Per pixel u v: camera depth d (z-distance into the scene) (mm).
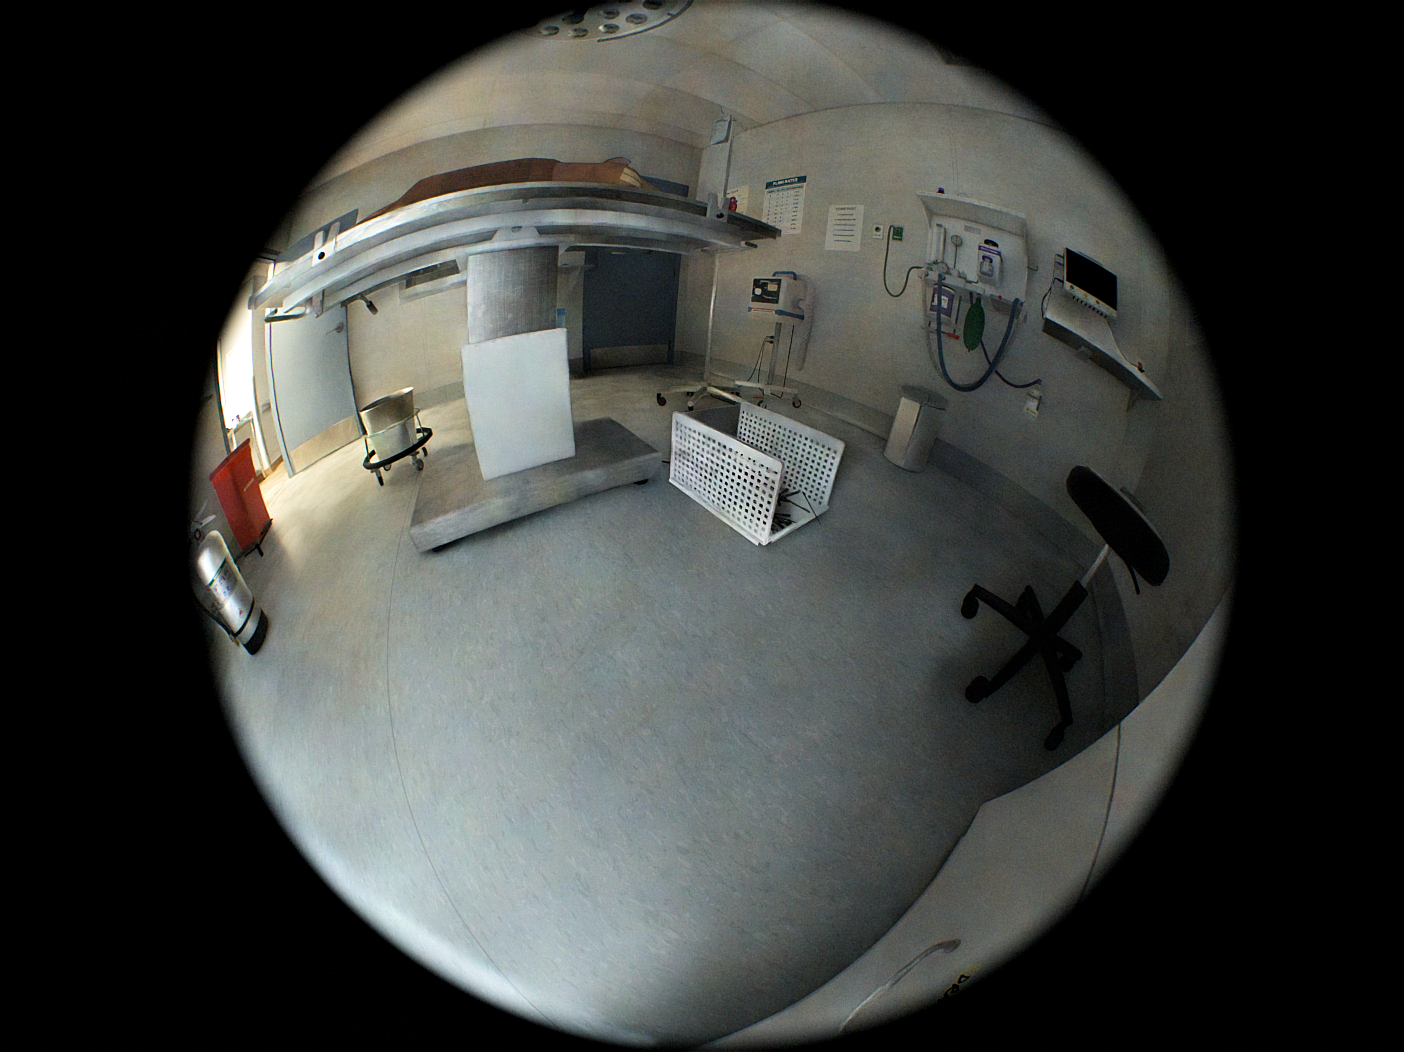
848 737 429
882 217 1144
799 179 1351
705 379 1712
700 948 130
